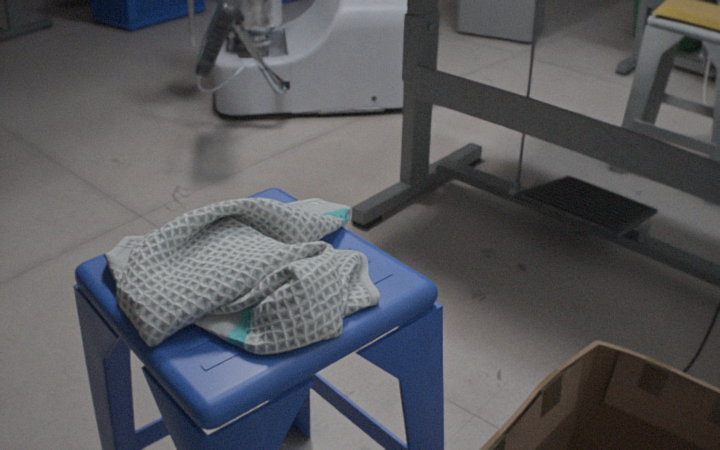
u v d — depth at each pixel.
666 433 0.876
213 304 0.588
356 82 2.138
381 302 0.642
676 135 1.756
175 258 0.629
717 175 1.169
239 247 0.636
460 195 1.769
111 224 1.627
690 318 1.342
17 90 2.468
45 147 2.009
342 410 0.948
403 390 0.691
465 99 1.494
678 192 1.815
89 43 2.973
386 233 1.610
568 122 1.347
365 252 0.713
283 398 0.575
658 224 1.665
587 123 1.318
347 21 2.038
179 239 0.631
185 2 3.279
